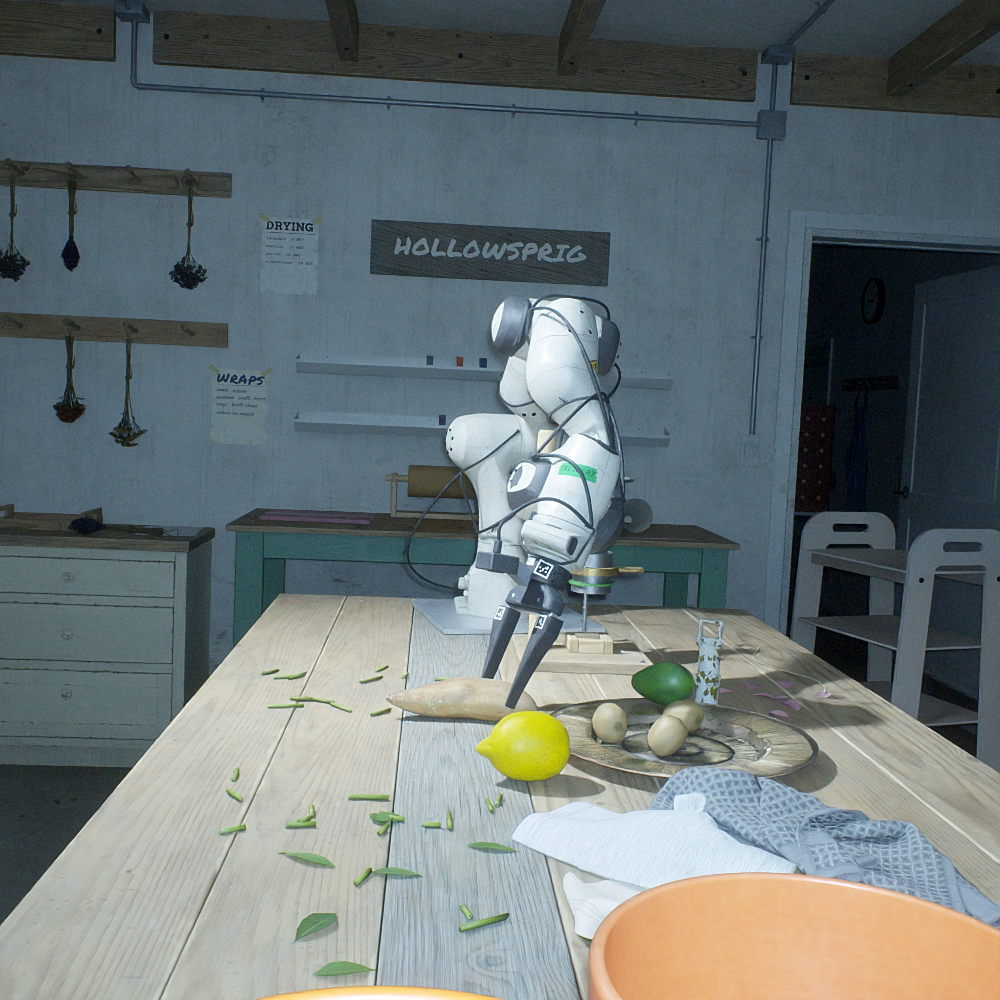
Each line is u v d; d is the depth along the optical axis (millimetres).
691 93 4143
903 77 4033
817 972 540
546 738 1182
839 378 7936
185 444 4176
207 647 4200
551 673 1723
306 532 3610
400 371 4106
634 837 983
